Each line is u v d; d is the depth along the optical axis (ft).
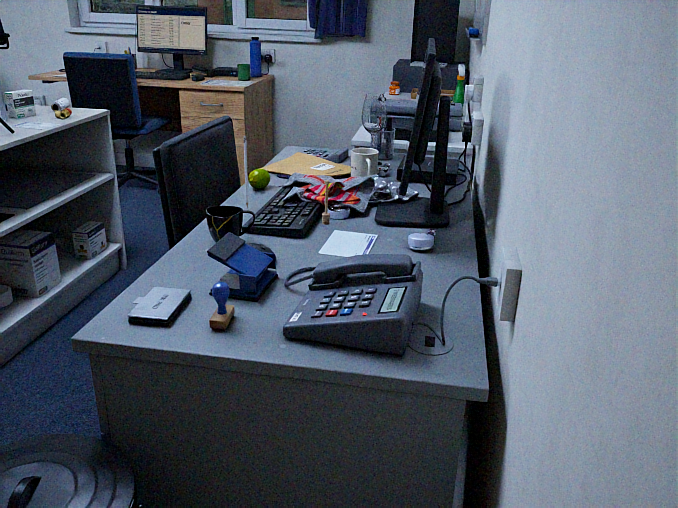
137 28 13.326
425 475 3.190
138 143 15.039
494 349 3.670
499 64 5.166
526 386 2.479
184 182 5.191
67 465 3.075
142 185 13.746
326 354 3.126
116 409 3.379
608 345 1.444
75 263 8.695
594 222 1.670
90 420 6.246
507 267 2.888
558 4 2.556
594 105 1.789
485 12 7.147
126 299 3.616
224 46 13.781
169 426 3.361
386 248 4.462
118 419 3.405
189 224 5.321
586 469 1.530
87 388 6.742
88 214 9.328
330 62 13.520
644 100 1.348
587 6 2.003
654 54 1.310
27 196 7.865
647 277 1.229
